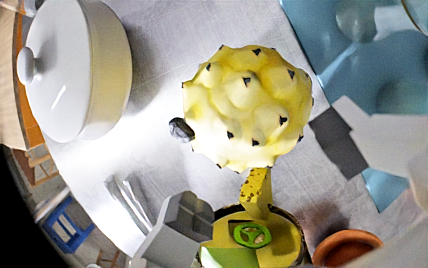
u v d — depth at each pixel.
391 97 0.193
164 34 0.130
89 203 0.075
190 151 0.130
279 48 0.160
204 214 0.054
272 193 0.148
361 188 0.180
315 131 0.053
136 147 0.113
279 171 0.152
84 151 0.088
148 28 0.125
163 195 0.115
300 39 0.163
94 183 0.086
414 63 0.210
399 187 0.197
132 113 0.115
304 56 0.167
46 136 0.063
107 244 0.427
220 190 0.134
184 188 0.123
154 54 0.126
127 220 0.092
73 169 0.076
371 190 0.180
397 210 0.202
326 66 0.169
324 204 0.164
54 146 0.067
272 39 0.159
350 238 0.159
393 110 0.194
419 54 0.215
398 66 0.199
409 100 0.204
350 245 0.148
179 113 0.130
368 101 0.182
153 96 0.124
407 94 0.203
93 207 0.076
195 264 0.108
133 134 0.113
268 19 0.159
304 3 0.166
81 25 0.054
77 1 0.054
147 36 0.125
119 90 0.082
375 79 0.187
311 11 0.168
